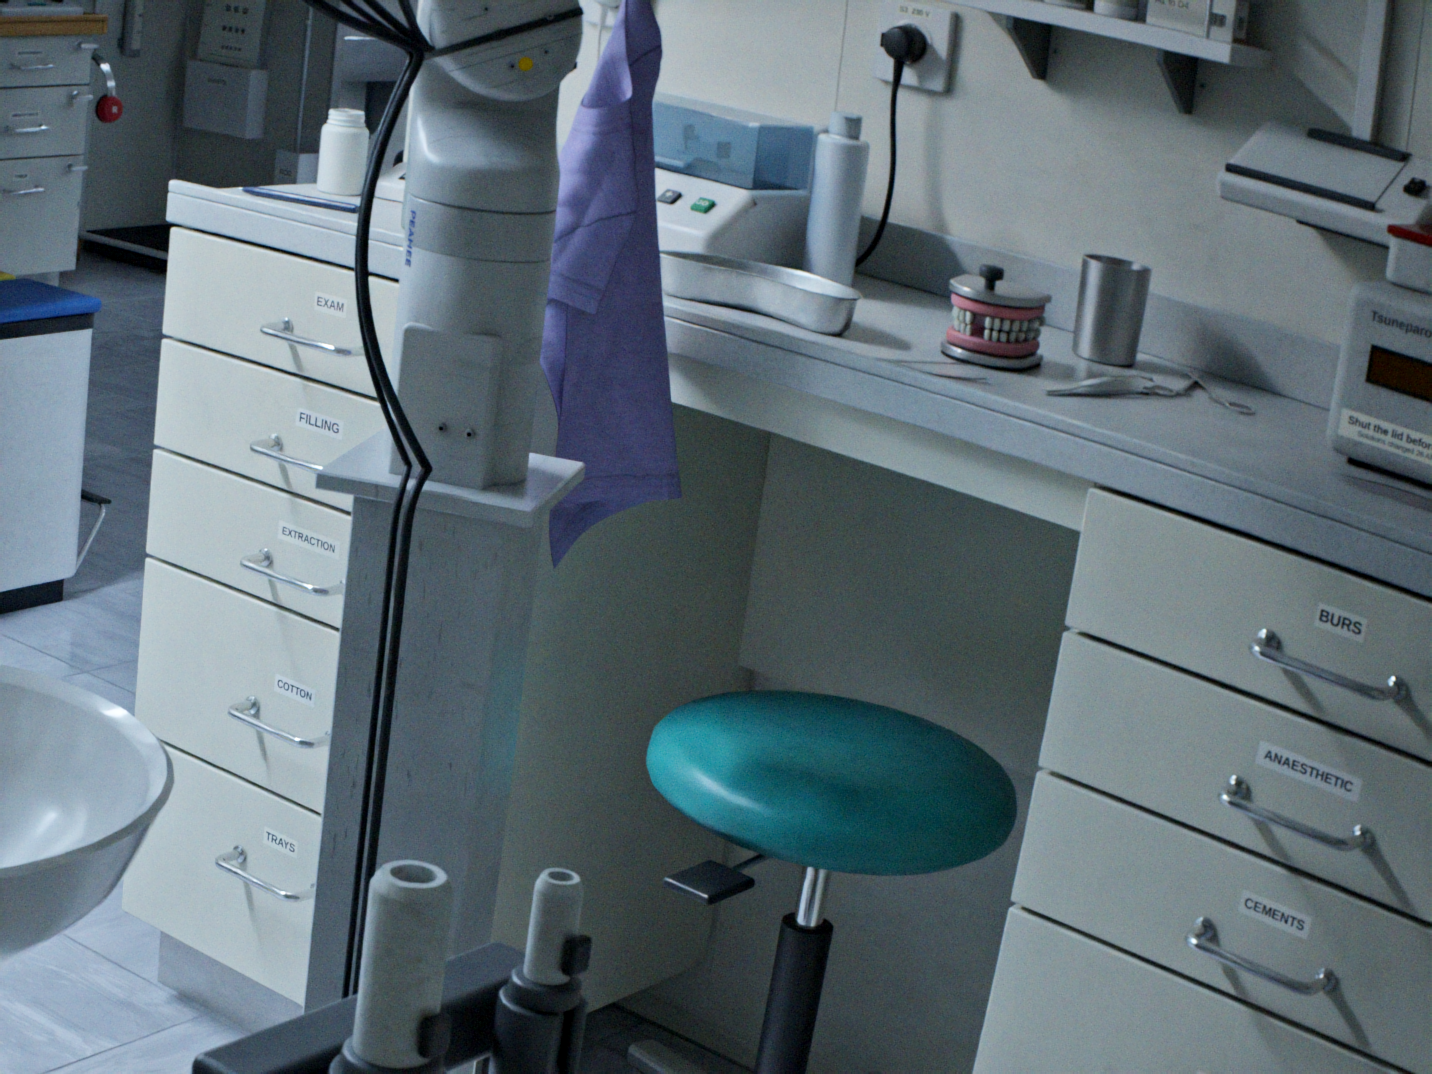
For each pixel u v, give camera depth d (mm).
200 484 2492
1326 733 1701
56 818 1023
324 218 2292
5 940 893
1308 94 2019
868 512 2433
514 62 1418
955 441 1898
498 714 1610
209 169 7096
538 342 1526
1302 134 2008
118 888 3034
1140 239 2184
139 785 980
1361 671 1670
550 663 2352
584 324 1965
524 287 1495
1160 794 1815
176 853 2642
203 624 2534
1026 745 2361
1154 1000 1855
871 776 2147
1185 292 2164
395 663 1521
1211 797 1783
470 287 1486
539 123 1506
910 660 2437
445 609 1558
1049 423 1812
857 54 2352
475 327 1495
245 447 2435
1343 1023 1737
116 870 924
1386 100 1965
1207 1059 1830
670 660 2497
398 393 1524
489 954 938
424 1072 822
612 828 2523
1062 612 2300
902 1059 2595
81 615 3971
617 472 2041
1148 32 2019
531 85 1428
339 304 2304
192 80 6957
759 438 2483
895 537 2417
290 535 2418
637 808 2544
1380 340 1796
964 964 2513
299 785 2486
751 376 2002
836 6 2354
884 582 2438
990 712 2383
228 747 2548
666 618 2467
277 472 2412
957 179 2309
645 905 2617
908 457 1932
